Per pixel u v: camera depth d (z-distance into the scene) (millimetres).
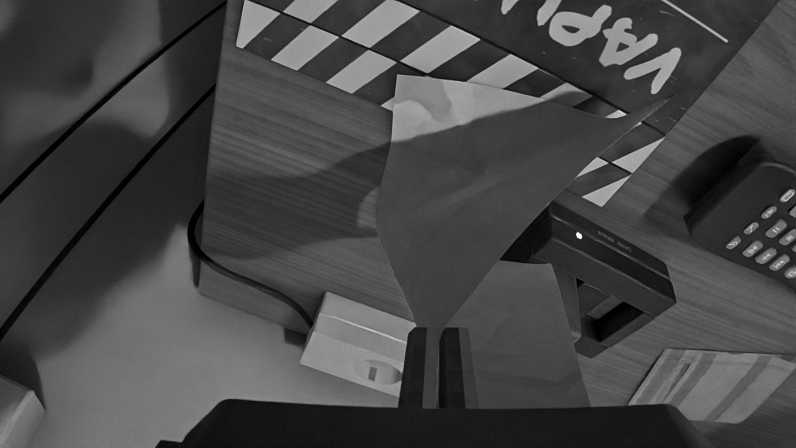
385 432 87
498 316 210
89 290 411
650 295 278
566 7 203
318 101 270
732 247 248
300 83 264
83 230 387
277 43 241
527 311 206
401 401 115
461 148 263
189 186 525
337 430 88
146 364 388
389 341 377
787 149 231
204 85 642
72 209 456
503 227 167
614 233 295
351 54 239
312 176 309
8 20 603
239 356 422
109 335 392
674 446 77
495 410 91
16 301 379
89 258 430
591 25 206
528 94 236
